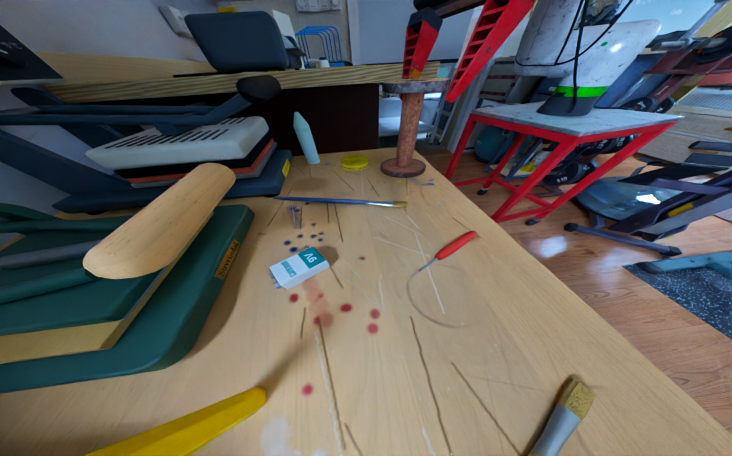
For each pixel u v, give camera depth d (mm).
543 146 1758
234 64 288
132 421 98
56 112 225
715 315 687
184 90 299
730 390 543
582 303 134
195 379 111
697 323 677
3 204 158
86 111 228
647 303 739
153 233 76
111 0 401
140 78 408
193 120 198
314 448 88
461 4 181
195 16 245
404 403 99
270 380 109
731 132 1332
